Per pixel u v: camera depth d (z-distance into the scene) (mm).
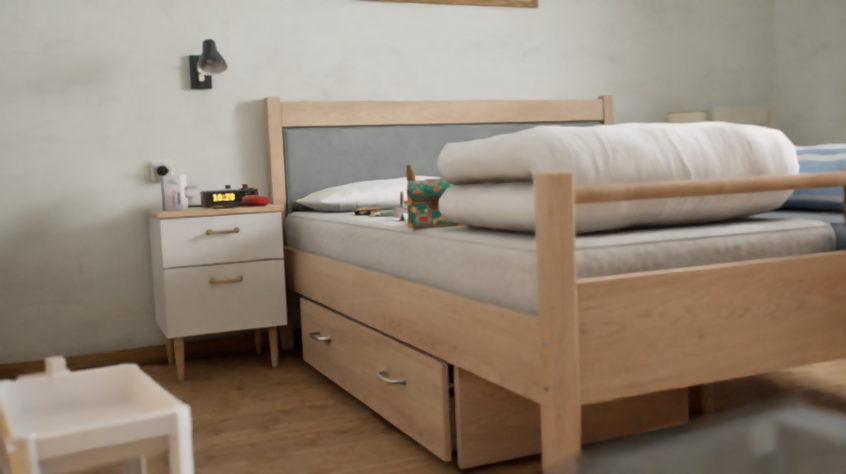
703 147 1768
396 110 3535
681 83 4201
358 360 2495
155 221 2981
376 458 2085
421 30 3621
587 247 1616
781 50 4393
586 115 3918
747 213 1895
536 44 3853
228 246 2960
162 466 2093
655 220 1775
